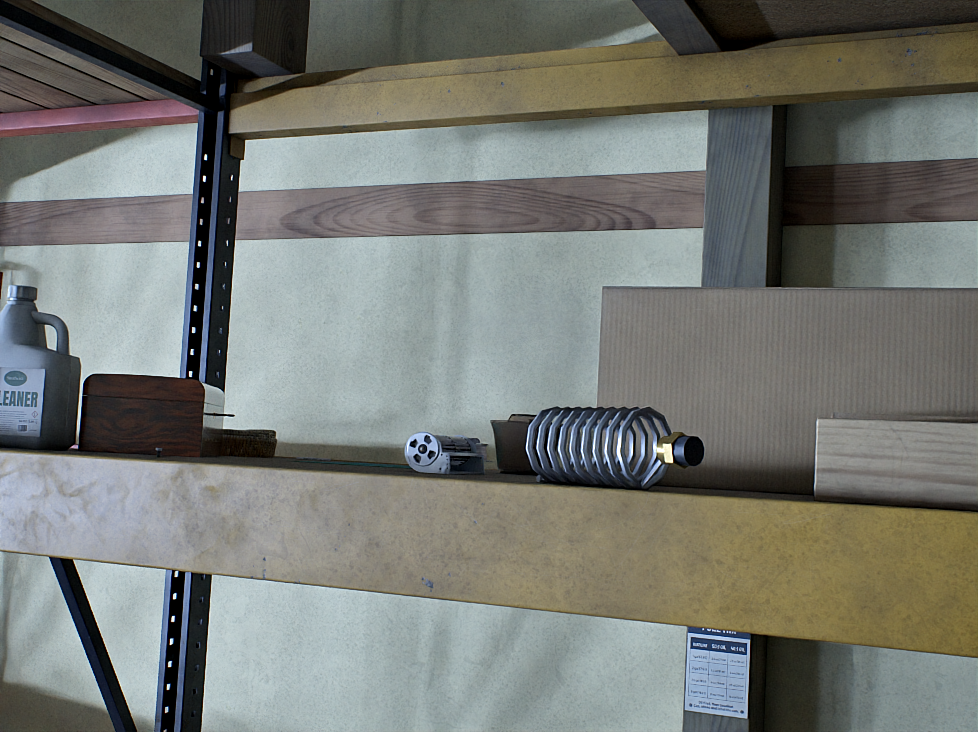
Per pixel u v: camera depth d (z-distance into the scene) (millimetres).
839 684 2578
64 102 3007
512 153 2993
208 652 3228
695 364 1748
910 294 1655
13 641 3501
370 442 3084
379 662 3021
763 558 1242
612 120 2894
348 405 3119
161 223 3407
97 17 3574
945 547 1173
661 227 2818
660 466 1403
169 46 3456
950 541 1172
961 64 2197
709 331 1745
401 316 3079
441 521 1392
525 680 2863
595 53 2510
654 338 1770
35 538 1631
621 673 2771
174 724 2836
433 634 2969
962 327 1629
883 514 1199
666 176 2823
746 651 2518
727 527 1259
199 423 2107
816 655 2602
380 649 3023
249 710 3161
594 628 2806
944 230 2571
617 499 1310
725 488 1718
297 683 3110
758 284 2577
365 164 3160
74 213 3539
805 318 1700
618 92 2459
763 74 2342
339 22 3230
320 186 3210
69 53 2615
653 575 1287
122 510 1577
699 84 2392
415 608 2994
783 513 1238
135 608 3336
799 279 2684
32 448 1995
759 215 2589
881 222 2621
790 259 2696
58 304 3540
